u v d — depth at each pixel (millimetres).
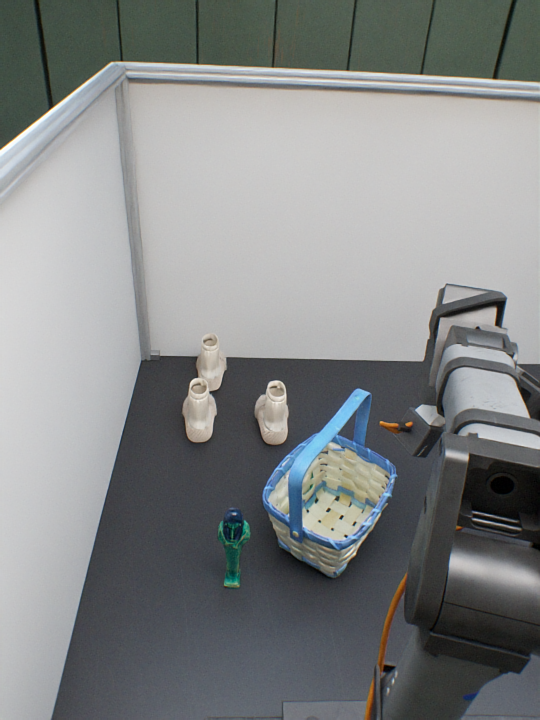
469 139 1000
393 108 967
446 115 975
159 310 1189
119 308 994
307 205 1063
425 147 1006
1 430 498
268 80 919
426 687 397
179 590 795
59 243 650
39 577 606
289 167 1021
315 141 996
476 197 1062
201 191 1043
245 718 626
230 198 1052
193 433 1020
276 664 716
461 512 354
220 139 990
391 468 838
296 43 1013
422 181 1042
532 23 997
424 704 413
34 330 574
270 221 1079
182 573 817
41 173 585
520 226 1098
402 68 1039
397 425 645
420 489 968
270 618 767
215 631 749
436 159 1019
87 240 772
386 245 1114
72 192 697
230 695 683
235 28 998
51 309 626
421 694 405
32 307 567
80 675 693
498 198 1064
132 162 991
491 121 982
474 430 362
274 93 949
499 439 353
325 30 1002
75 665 703
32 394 573
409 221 1086
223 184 1036
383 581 821
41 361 597
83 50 1014
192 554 844
